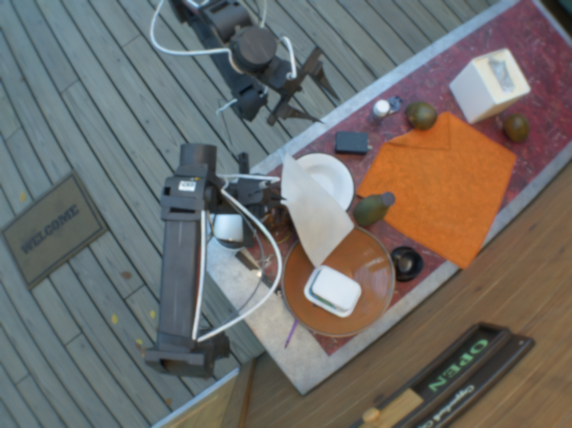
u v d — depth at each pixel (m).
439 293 0.997
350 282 0.945
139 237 2.022
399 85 1.086
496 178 1.062
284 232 1.020
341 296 0.932
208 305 1.994
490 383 0.477
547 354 0.447
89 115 2.094
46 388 1.888
